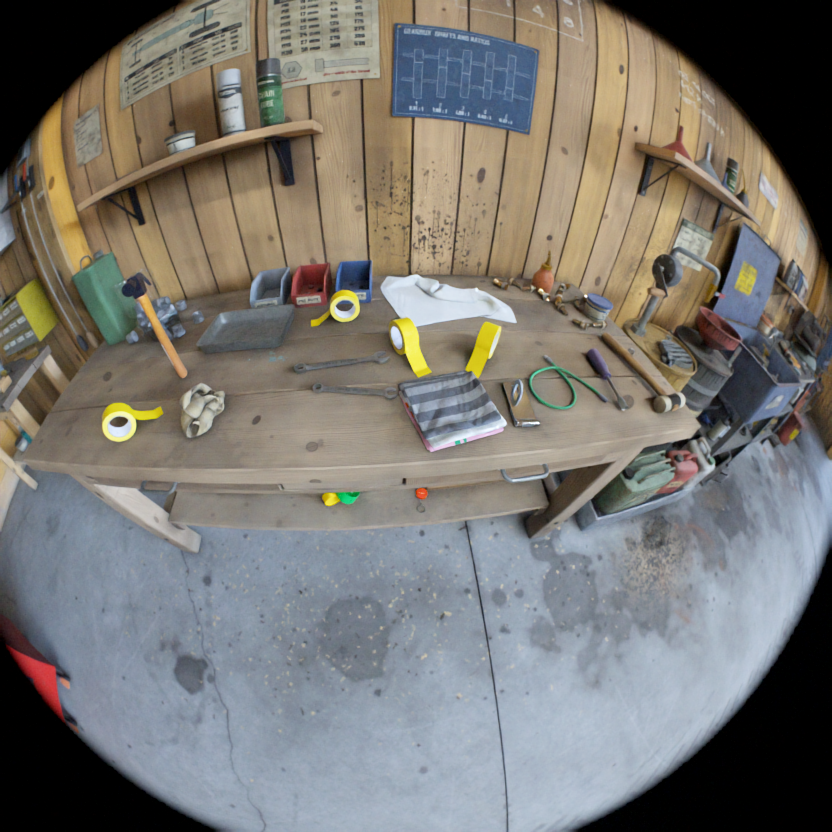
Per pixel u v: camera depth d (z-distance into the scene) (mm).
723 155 422
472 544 1155
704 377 835
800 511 825
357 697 744
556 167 671
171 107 418
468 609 970
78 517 1079
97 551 978
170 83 356
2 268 466
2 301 538
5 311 519
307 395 556
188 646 791
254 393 565
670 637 724
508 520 1222
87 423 498
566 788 364
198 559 1059
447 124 595
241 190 679
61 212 453
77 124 276
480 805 392
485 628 917
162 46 223
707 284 931
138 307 660
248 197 700
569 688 700
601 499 1050
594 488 784
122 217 623
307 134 582
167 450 460
